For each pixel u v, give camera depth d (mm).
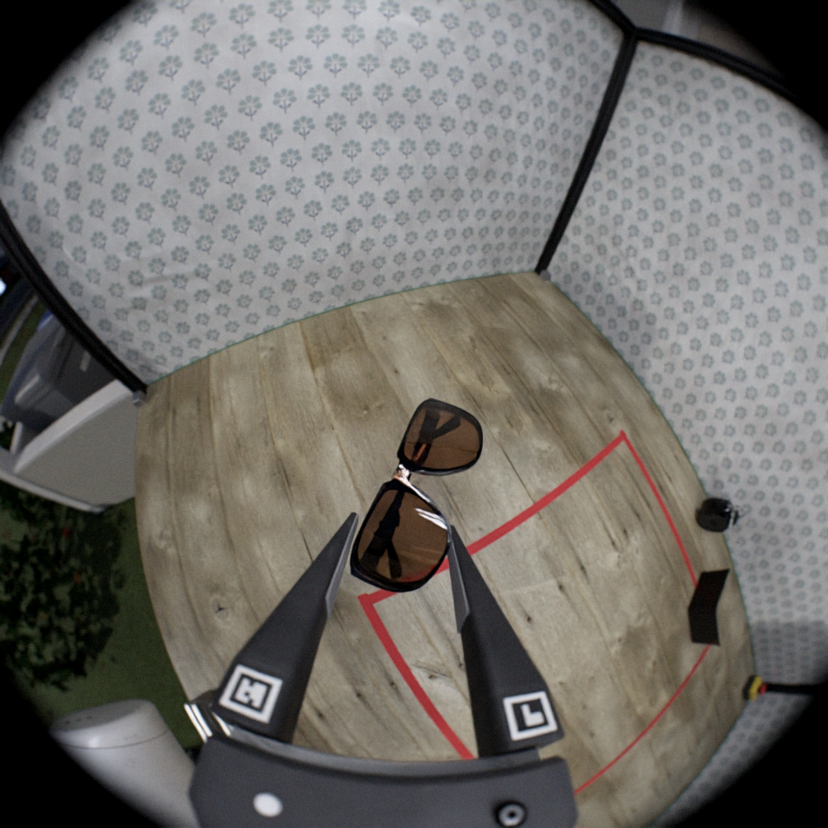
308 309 577
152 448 393
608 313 641
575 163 455
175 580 285
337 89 209
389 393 515
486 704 51
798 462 182
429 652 298
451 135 343
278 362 527
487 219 561
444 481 440
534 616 331
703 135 153
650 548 387
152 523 323
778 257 149
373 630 310
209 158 212
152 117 103
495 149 390
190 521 345
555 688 256
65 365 510
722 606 282
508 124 339
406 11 106
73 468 576
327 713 221
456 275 698
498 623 86
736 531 345
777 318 198
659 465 487
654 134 249
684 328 435
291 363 529
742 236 208
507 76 237
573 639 305
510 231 621
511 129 351
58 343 449
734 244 234
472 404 520
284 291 503
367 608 327
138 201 188
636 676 241
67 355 524
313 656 69
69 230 123
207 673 212
